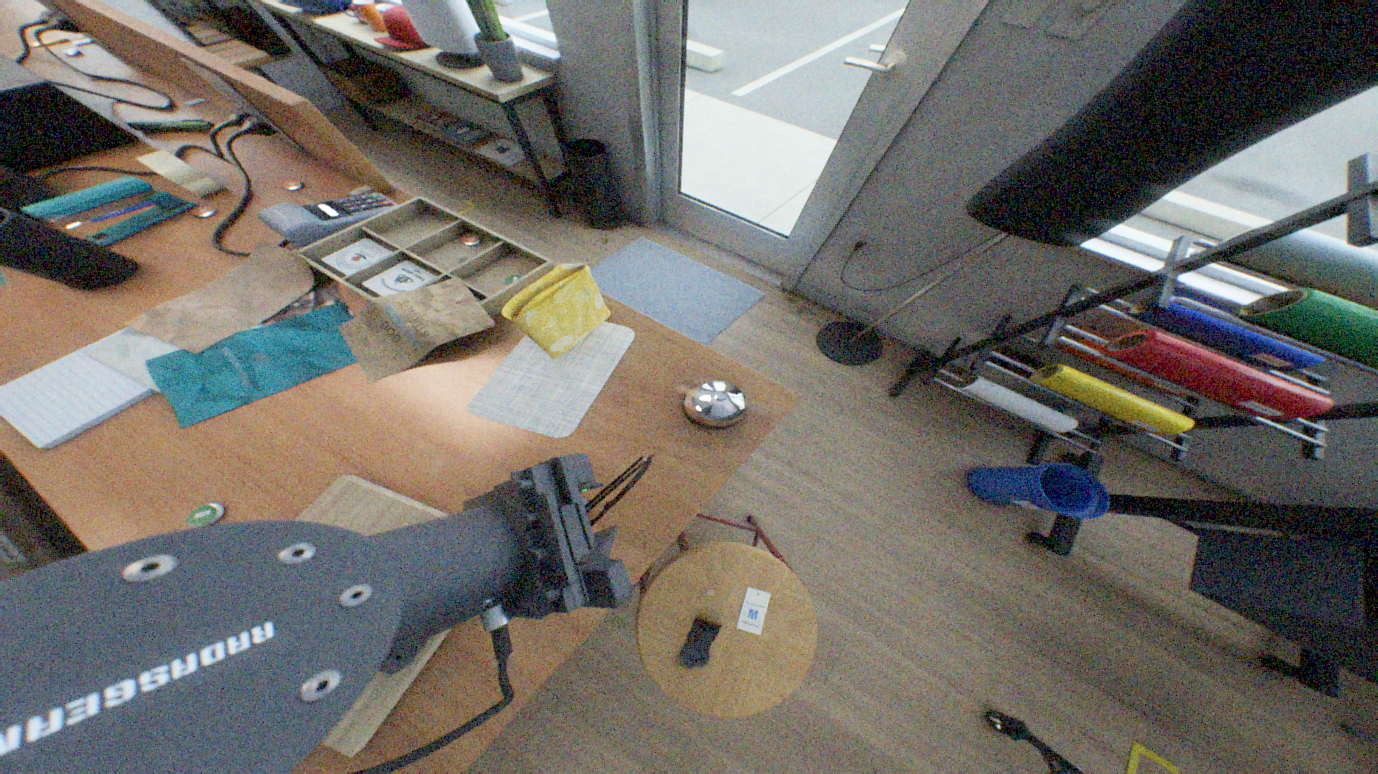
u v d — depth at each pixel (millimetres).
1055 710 1028
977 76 763
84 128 557
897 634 1099
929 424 1447
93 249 435
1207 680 1079
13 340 413
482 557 130
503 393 407
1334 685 998
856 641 1086
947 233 1096
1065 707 1033
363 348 424
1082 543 1252
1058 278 1037
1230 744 1010
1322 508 770
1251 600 772
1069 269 1000
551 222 1923
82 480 345
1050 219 725
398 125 2298
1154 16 591
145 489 344
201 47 1831
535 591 132
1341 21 405
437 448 375
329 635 59
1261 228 624
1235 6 433
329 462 363
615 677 1020
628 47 1113
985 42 715
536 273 461
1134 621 1145
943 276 1049
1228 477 1331
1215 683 1076
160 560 53
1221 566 848
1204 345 888
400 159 2128
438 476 362
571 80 1357
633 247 1856
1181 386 825
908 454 1382
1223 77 476
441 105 2000
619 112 1368
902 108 875
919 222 1113
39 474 346
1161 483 1371
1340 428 985
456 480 361
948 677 1054
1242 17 434
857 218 1218
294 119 461
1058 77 704
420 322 409
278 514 338
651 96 1280
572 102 1452
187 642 50
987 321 1302
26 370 396
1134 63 529
